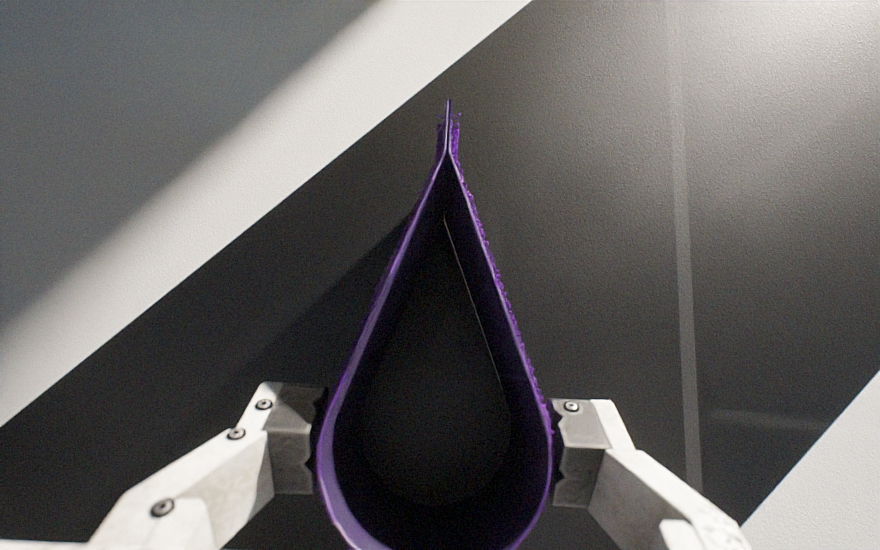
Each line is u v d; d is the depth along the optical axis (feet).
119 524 0.240
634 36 0.562
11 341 0.478
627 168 0.530
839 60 0.563
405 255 0.360
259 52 0.545
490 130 0.534
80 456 0.459
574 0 0.569
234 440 0.298
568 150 0.532
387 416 0.474
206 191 0.512
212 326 0.486
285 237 0.505
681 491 0.286
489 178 0.524
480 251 0.349
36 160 0.514
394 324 0.464
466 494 0.462
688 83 0.552
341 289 0.496
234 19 0.552
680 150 0.536
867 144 0.543
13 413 0.465
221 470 0.282
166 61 0.540
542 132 0.536
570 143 0.534
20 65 0.534
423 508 0.444
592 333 0.495
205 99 0.532
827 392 0.490
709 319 0.501
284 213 0.510
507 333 0.346
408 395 0.478
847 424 0.484
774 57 0.561
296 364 0.481
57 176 0.511
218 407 0.471
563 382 0.484
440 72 0.546
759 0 0.576
